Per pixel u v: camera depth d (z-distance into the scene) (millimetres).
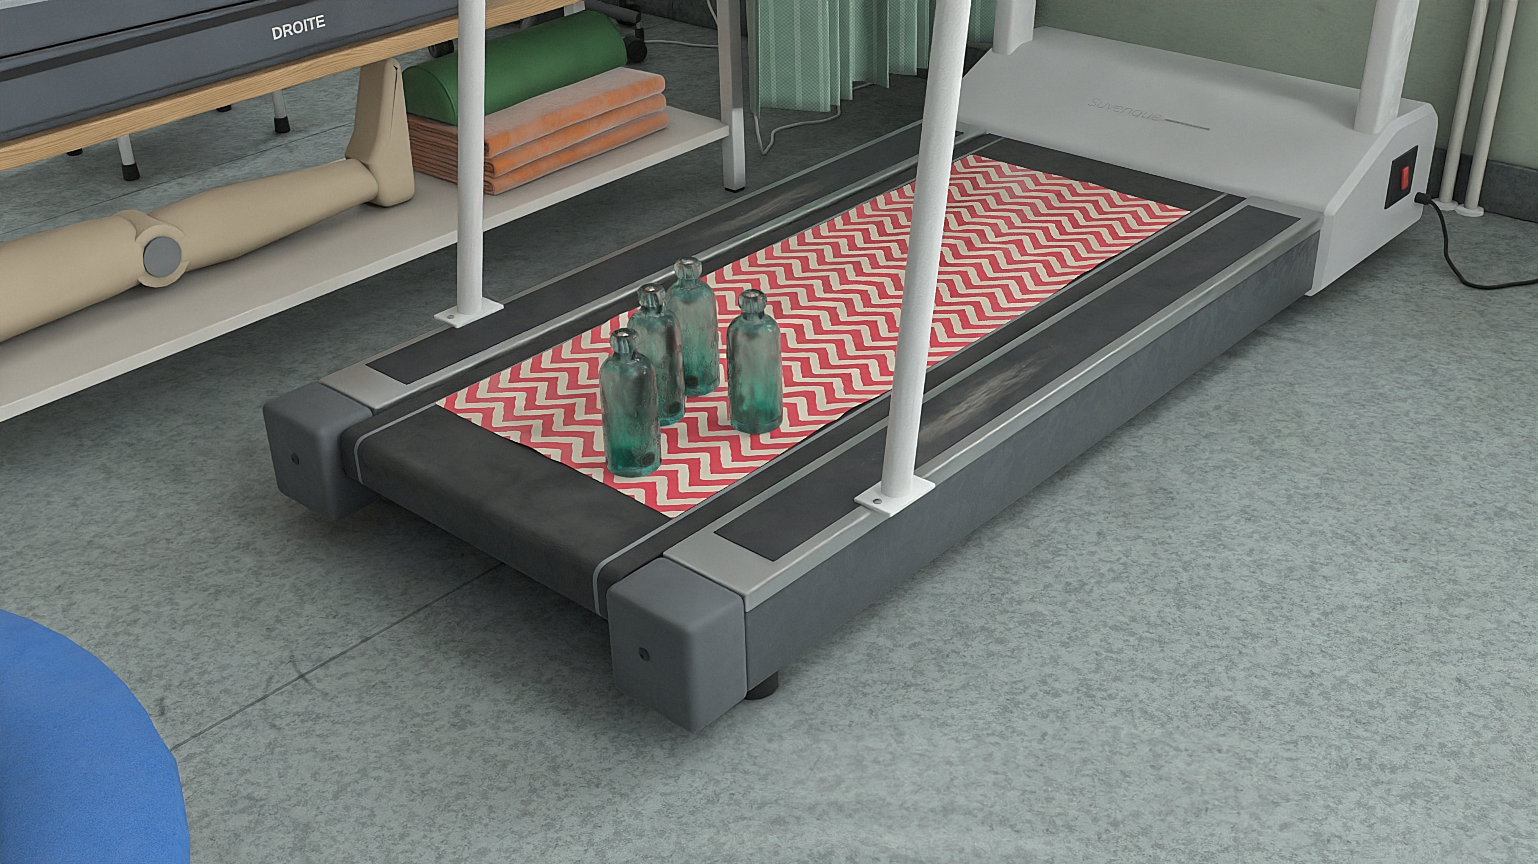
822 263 2350
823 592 1751
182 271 2419
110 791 1337
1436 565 1959
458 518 1847
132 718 1424
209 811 1644
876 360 2086
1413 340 2466
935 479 1847
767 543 1719
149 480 2206
